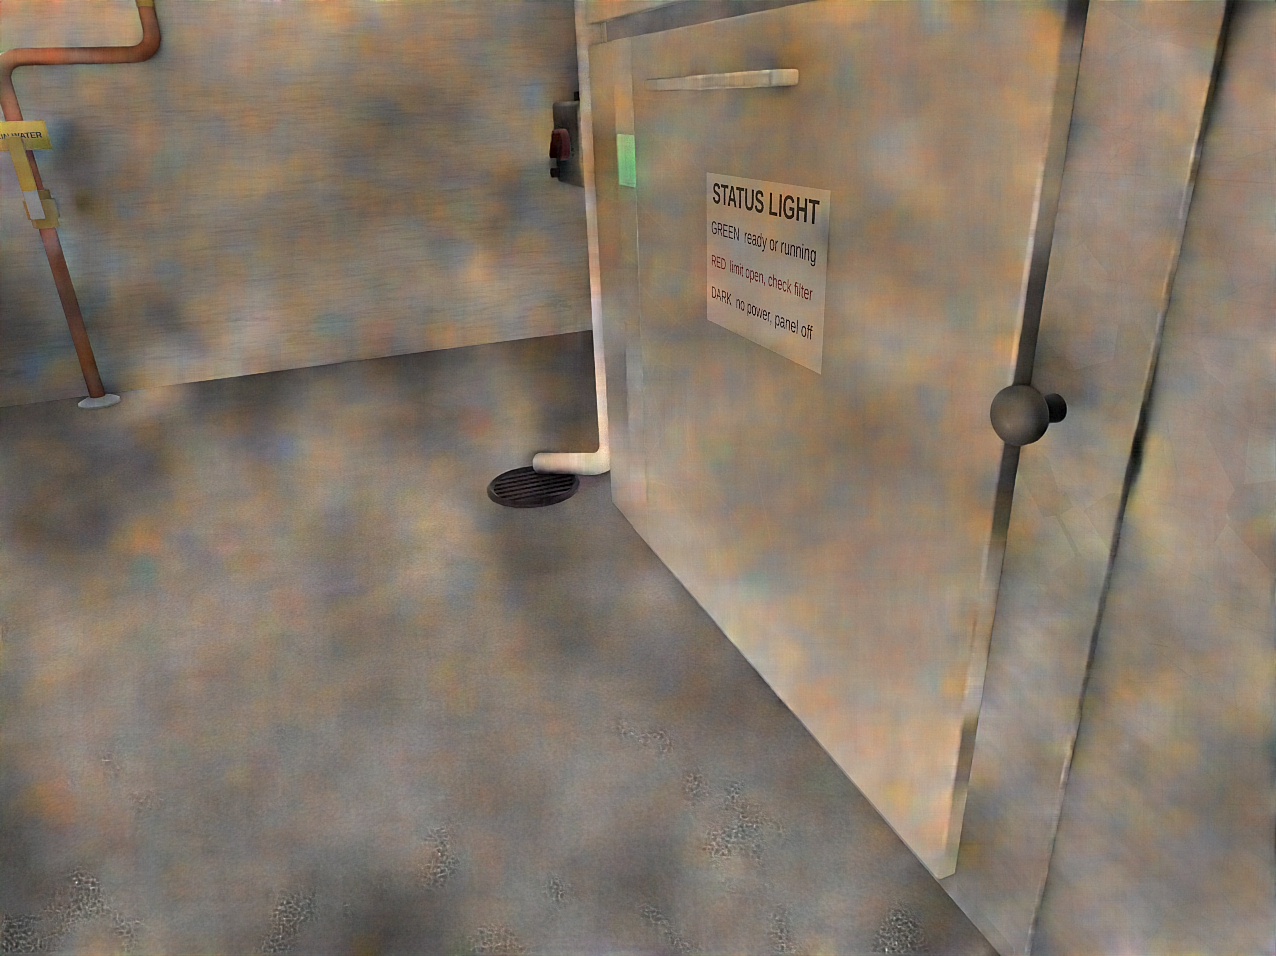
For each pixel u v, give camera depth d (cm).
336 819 55.8
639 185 69.5
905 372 42.0
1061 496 35.3
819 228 46.7
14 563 89.6
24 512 101.1
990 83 33.9
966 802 44.9
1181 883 33.9
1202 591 30.8
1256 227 26.8
